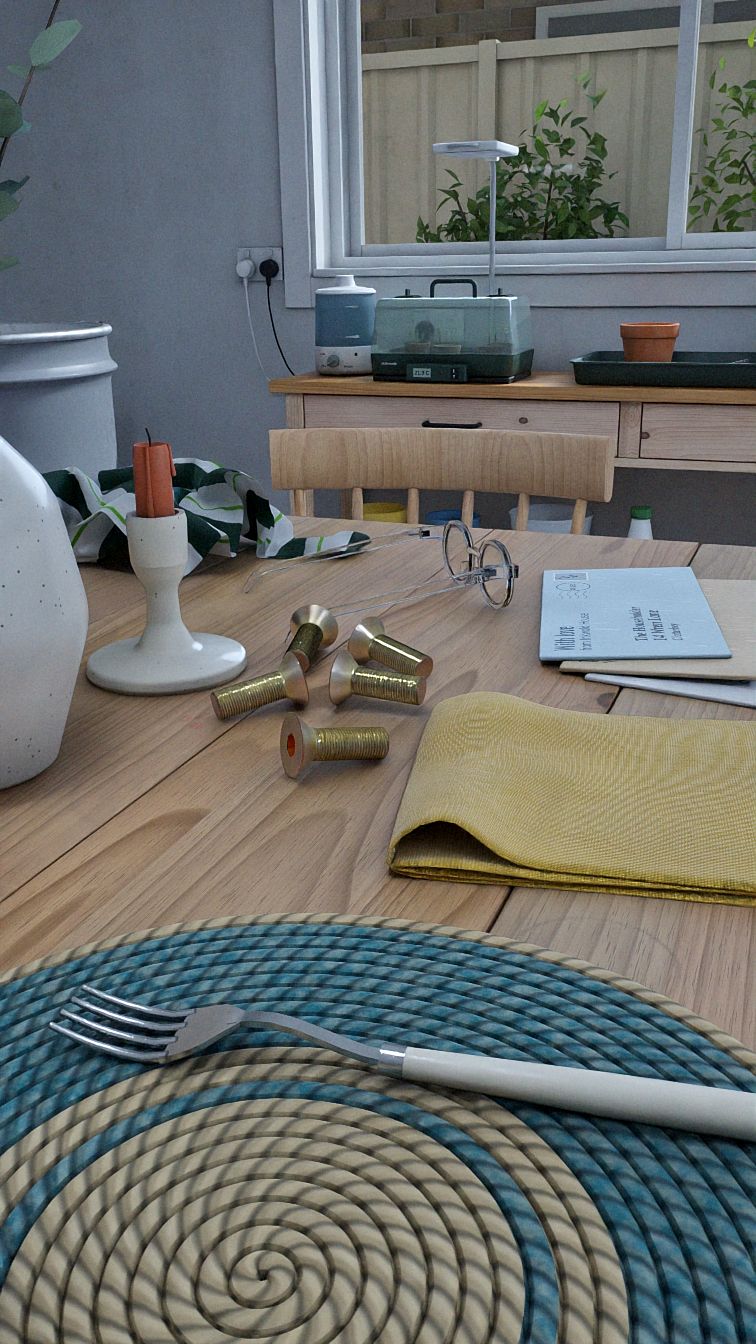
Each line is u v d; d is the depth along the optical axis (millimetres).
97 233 2845
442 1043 349
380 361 2347
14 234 2930
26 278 2957
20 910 437
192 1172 302
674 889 437
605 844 466
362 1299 264
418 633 754
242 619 791
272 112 2595
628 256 2495
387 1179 298
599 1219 285
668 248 2473
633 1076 319
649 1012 362
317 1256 275
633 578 849
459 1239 280
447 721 574
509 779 514
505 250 2631
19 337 2117
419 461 1304
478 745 545
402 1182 297
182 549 664
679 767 538
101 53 2698
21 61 2778
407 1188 295
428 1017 363
